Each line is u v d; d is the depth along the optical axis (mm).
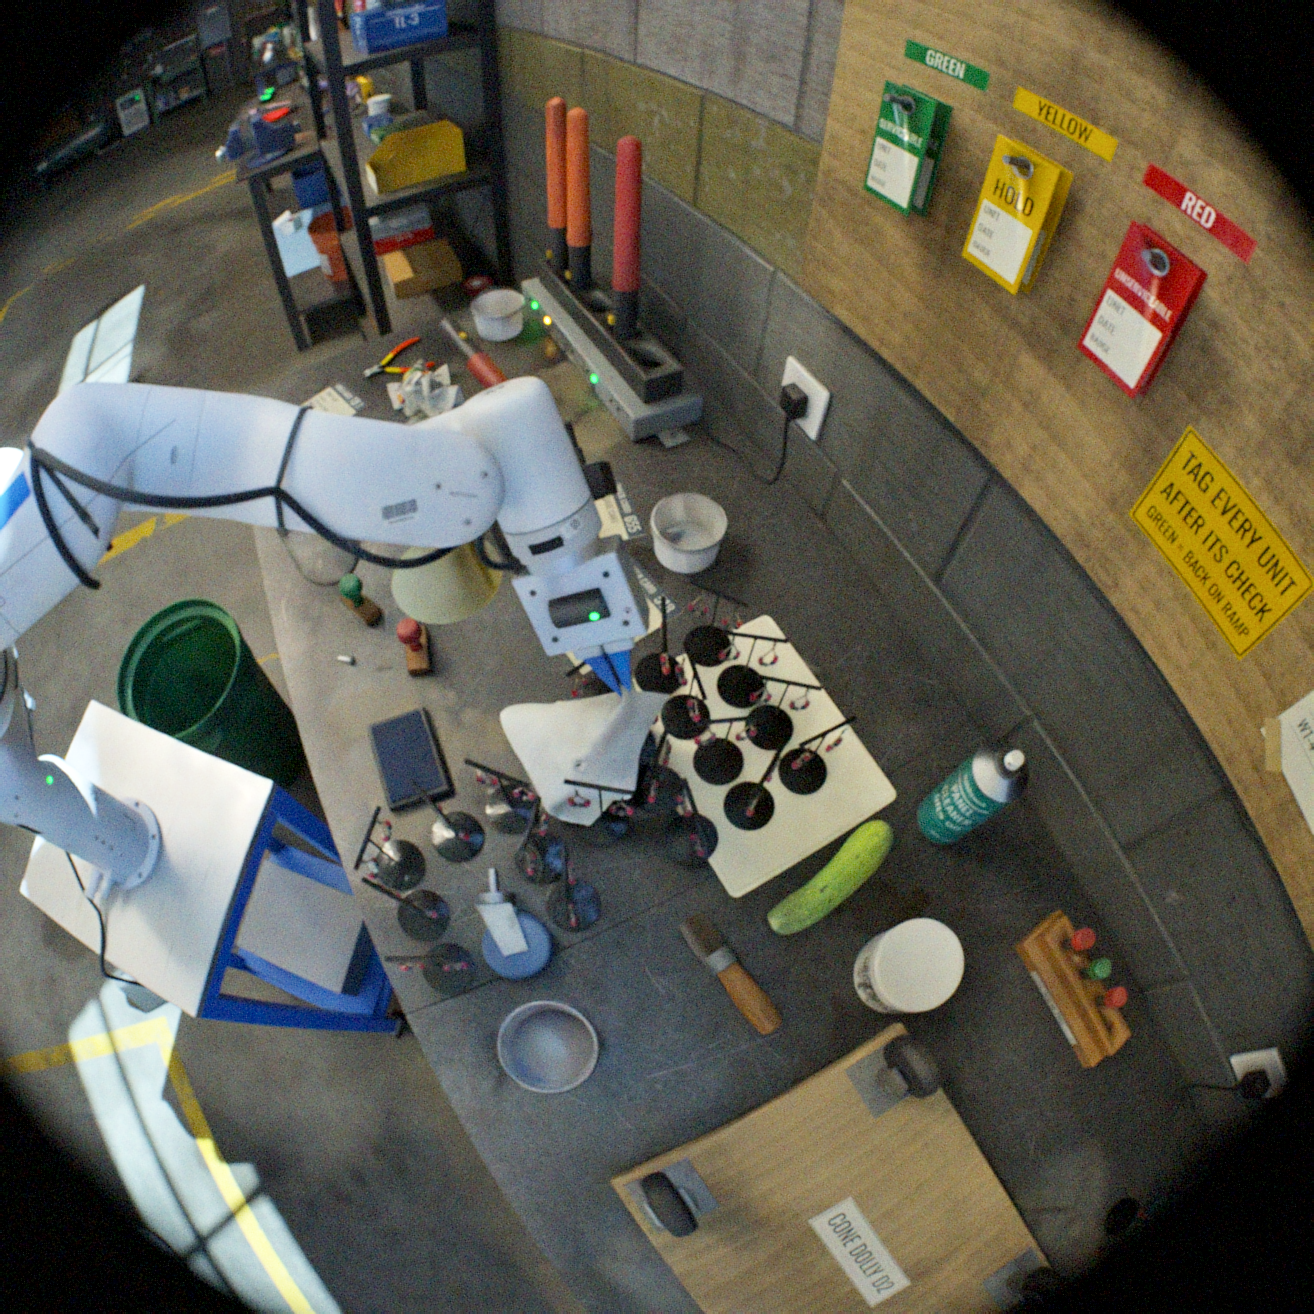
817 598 925
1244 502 373
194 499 301
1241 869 470
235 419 381
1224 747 455
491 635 882
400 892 711
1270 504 350
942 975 607
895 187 515
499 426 486
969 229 509
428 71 1727
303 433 384
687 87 772
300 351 2600
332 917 1212
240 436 381
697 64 720
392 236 2013
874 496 862
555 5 910
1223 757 458
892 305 651
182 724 1527
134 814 682
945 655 852
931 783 794
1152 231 334
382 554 943
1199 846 524
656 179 963
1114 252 388
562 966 680
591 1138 580
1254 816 430
